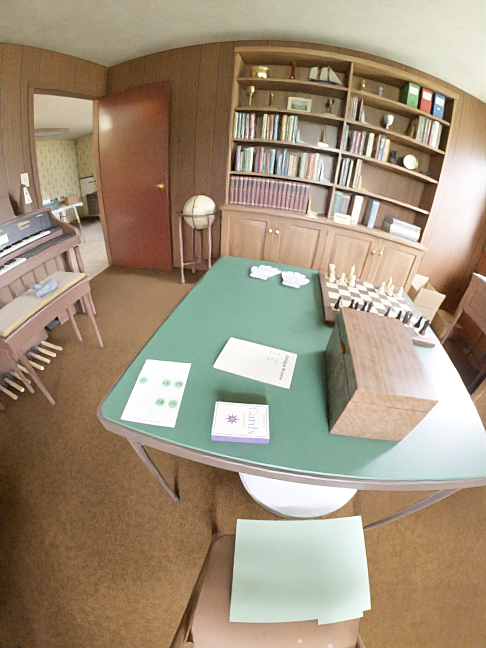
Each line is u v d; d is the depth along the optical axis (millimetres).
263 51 969
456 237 1726
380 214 1839
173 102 1494
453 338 1921
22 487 680
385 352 369
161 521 747
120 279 2330
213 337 561
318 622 251
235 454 343
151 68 1246
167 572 590
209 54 1154
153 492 838
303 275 893
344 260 1862
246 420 374
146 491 836
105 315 1793
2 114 623
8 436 847
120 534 669
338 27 696
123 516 730
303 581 327
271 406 421
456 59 521
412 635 329
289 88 1256
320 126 1481
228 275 844
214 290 746
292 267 962
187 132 1688
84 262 2735
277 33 905
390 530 730
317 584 320
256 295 740
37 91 773
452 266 1913
